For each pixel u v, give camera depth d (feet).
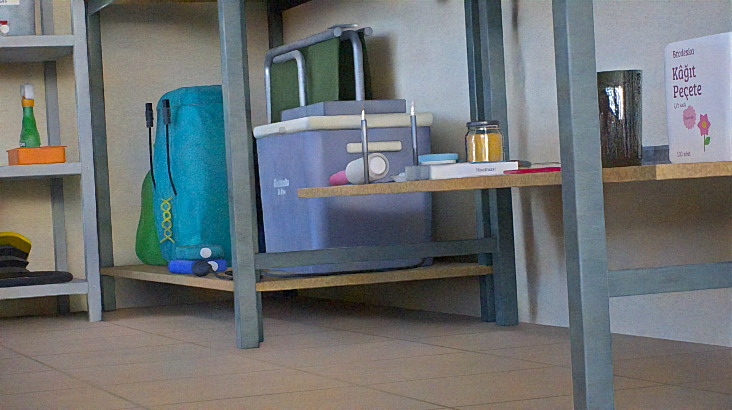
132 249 15.577
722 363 8.354
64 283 13.884
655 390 7.447
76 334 12.621
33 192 15.265
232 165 10.595
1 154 15.168
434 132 12.747
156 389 8.591
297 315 13.335
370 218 11.732
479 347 9.872
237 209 10.603
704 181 9.273
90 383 9.061
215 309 14.620
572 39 6.325
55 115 15.226
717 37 6.753
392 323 12.008
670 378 7.856
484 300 11.673
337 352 10.049
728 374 7.887
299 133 11.710
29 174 13.775
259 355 10.132
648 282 6.450
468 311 12.341
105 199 15.245
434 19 12.629
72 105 15.396
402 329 11.445
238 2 10.619
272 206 12.425
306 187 11.671
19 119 15.227
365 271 11.449
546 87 10.981
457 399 7.515
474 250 11.190
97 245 13.959
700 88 6.880
